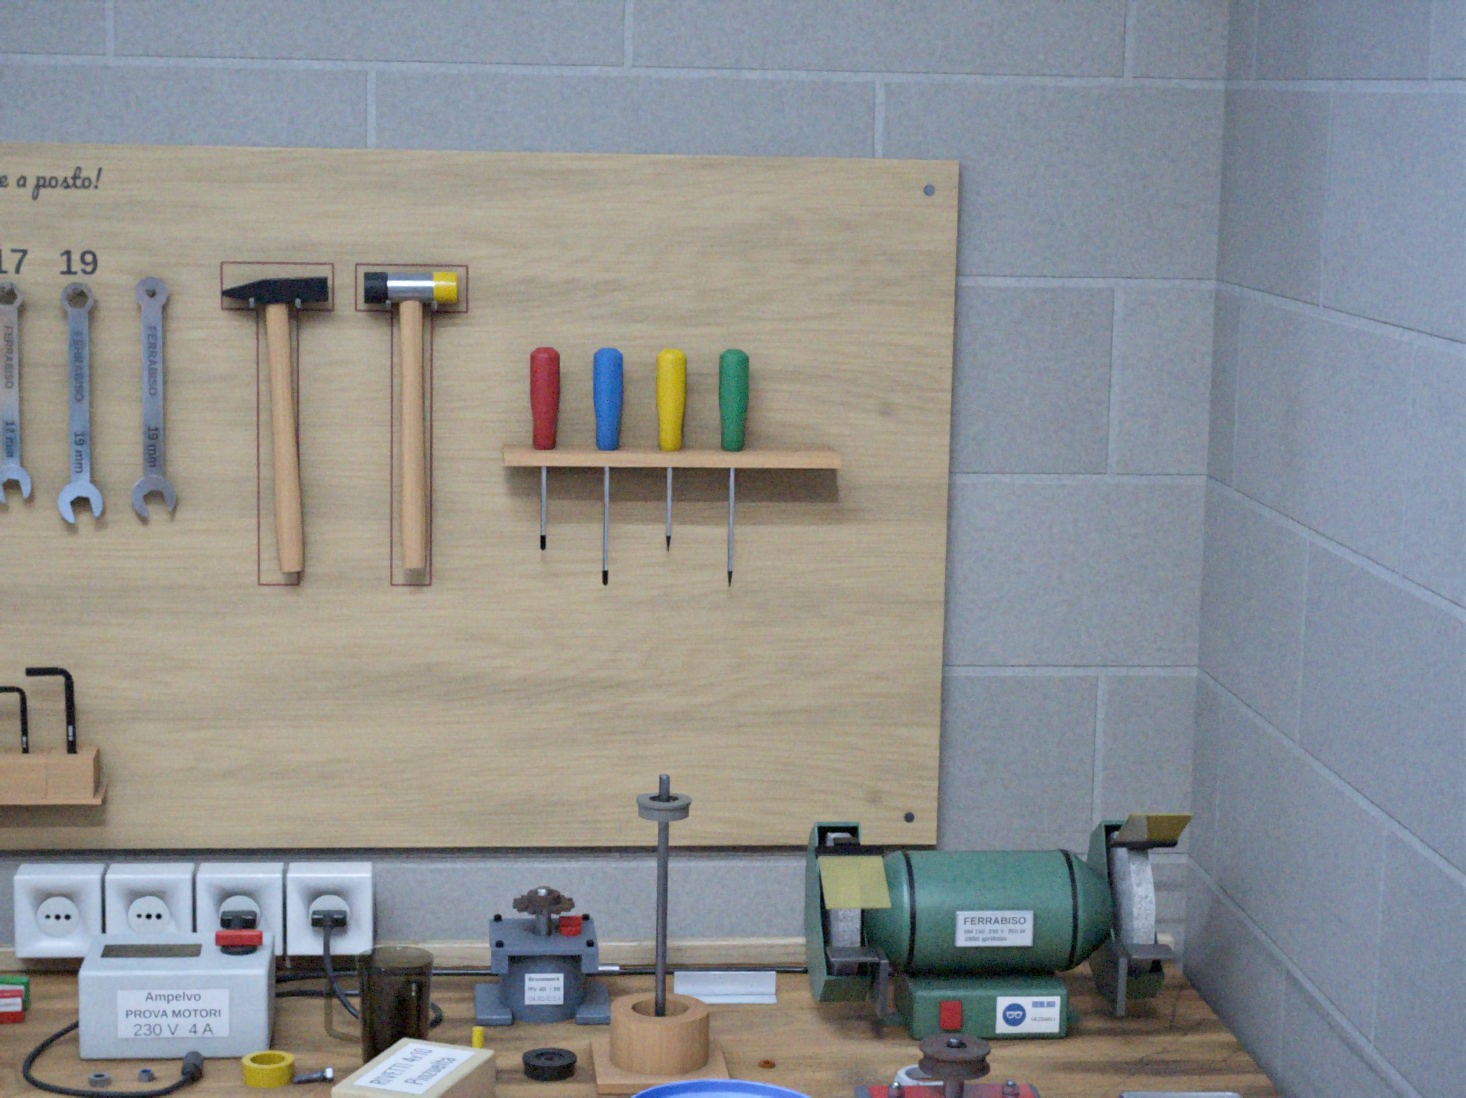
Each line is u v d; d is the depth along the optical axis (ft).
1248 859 9.029
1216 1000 9.392
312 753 9.343
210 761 9.314
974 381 9.420
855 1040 8.804
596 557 9.331
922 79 9.244
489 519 9.276
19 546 9.141
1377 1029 7.781
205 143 9.054
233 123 9.052
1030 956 8.833
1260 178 8.936
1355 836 7.977
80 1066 8.427
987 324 9.394
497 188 9.108
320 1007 9.008
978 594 9.538
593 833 9.479
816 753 9.510
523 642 9.352
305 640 9.281
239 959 8.572
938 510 9.418
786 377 9.297
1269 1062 8.790
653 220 9.173
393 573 9.274
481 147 9.141
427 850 9.493
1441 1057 7.284
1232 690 9.222
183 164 9.000
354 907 9.219
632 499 9.312
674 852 9.578
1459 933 7.160
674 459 9.082
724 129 9.207
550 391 9.079
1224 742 9.313
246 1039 8.505
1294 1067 8.533
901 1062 8.614
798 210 9.214
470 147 9.137
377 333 9.144
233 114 9.048
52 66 8.970
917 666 9.496
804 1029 8.897
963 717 9.601
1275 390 8.764
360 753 9.358
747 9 9.153
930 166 9.233
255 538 9.211
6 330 8.970
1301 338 8.502
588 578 9.339
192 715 9.284
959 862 8.859
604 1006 8.975
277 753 9.331
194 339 9.091
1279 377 8.723
